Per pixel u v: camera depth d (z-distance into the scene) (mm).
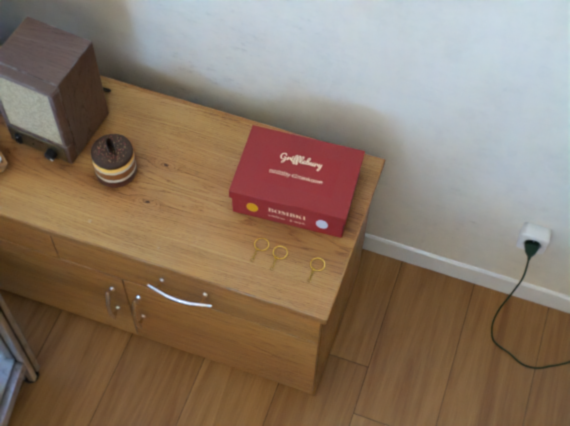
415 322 2355
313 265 1845
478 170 2030
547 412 2241
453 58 1772
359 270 2429
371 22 1767
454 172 2066
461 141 1968
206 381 2264
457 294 2398
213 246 1863
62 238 1884
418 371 2288
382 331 2341
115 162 1872
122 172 1891
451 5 1664
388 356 2307
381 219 2327
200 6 1895
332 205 1821
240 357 2137
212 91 2123
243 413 2225
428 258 2390
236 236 1876
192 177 1947
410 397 2253
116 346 2308
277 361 2080
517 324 2358
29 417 2212
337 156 1882
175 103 2046
